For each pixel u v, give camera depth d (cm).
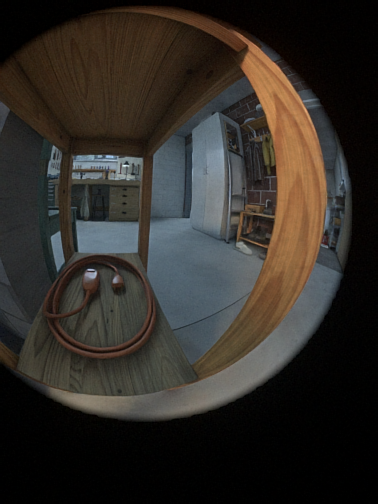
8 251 14.7
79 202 288.2
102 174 266.2
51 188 217.6
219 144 142.2
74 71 9.4
